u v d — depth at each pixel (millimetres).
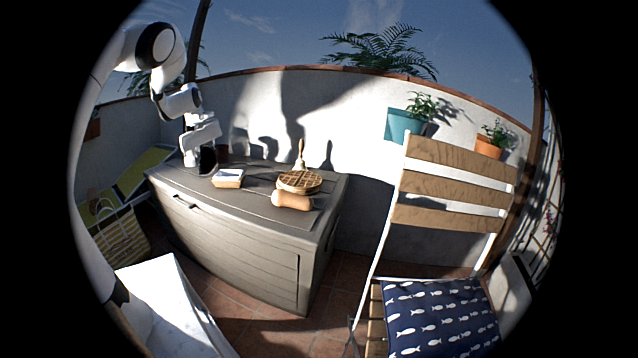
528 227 520
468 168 316
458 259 900
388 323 262
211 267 755
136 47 120
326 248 641
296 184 670
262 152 1060
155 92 342
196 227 648
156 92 344
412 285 321
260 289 660
